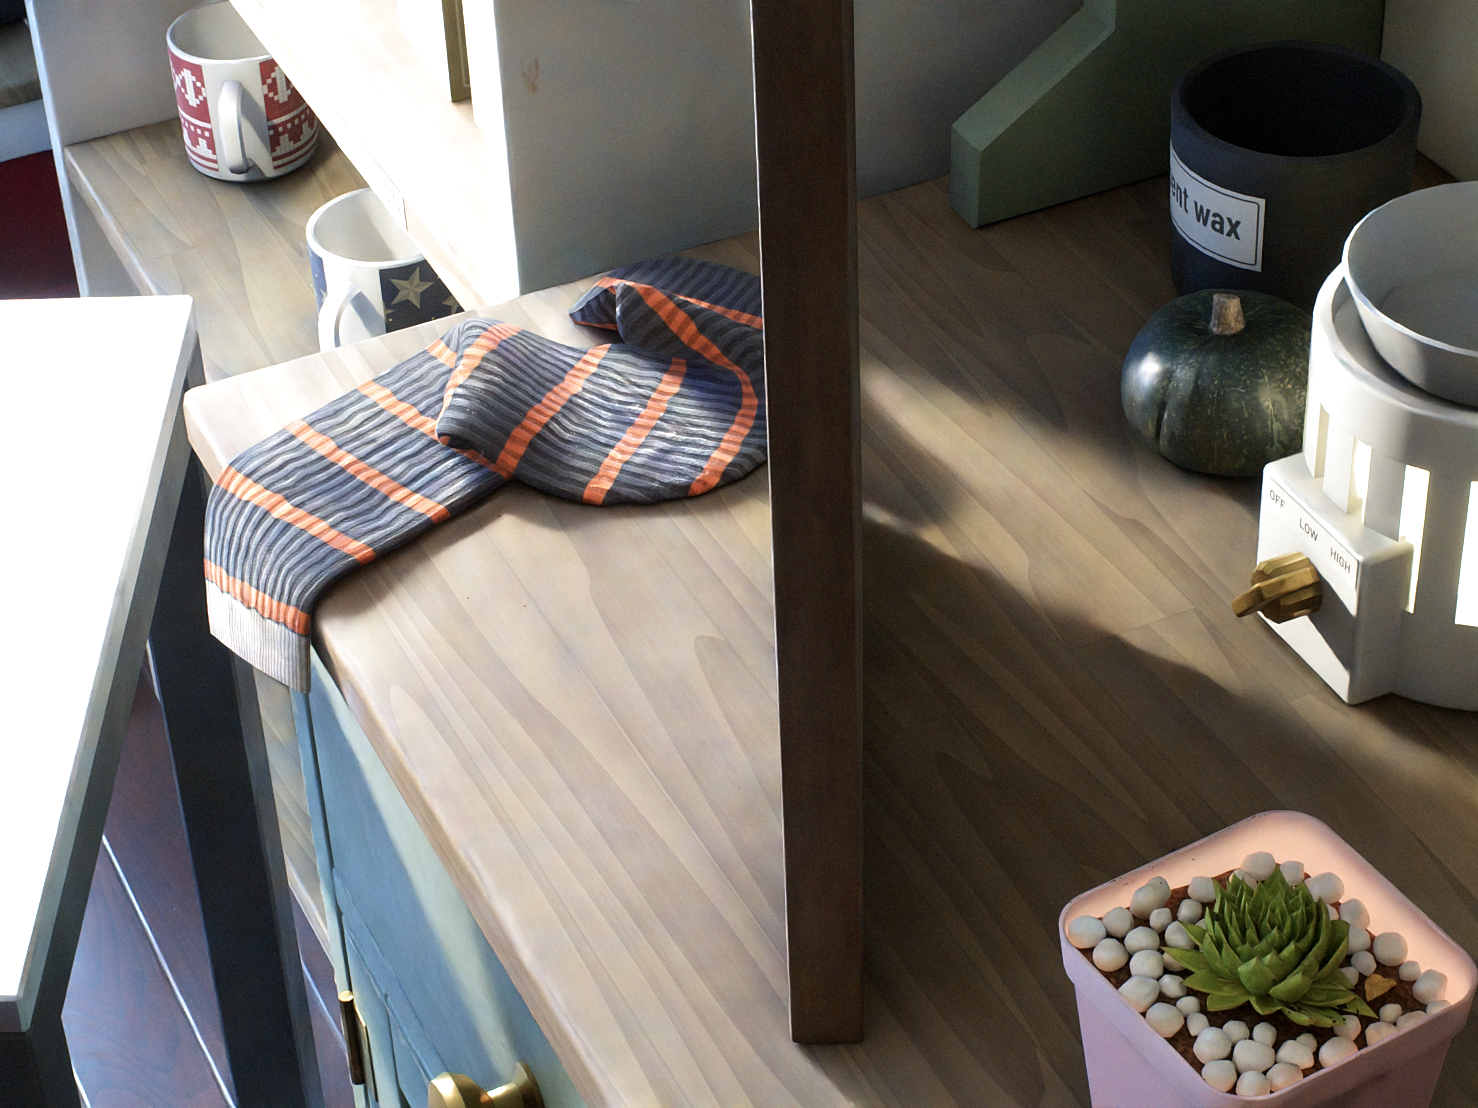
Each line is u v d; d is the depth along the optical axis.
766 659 1.025
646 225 1.243
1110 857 0.948
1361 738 0.986
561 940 0.928
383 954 1.225
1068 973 0.809
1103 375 1.142
